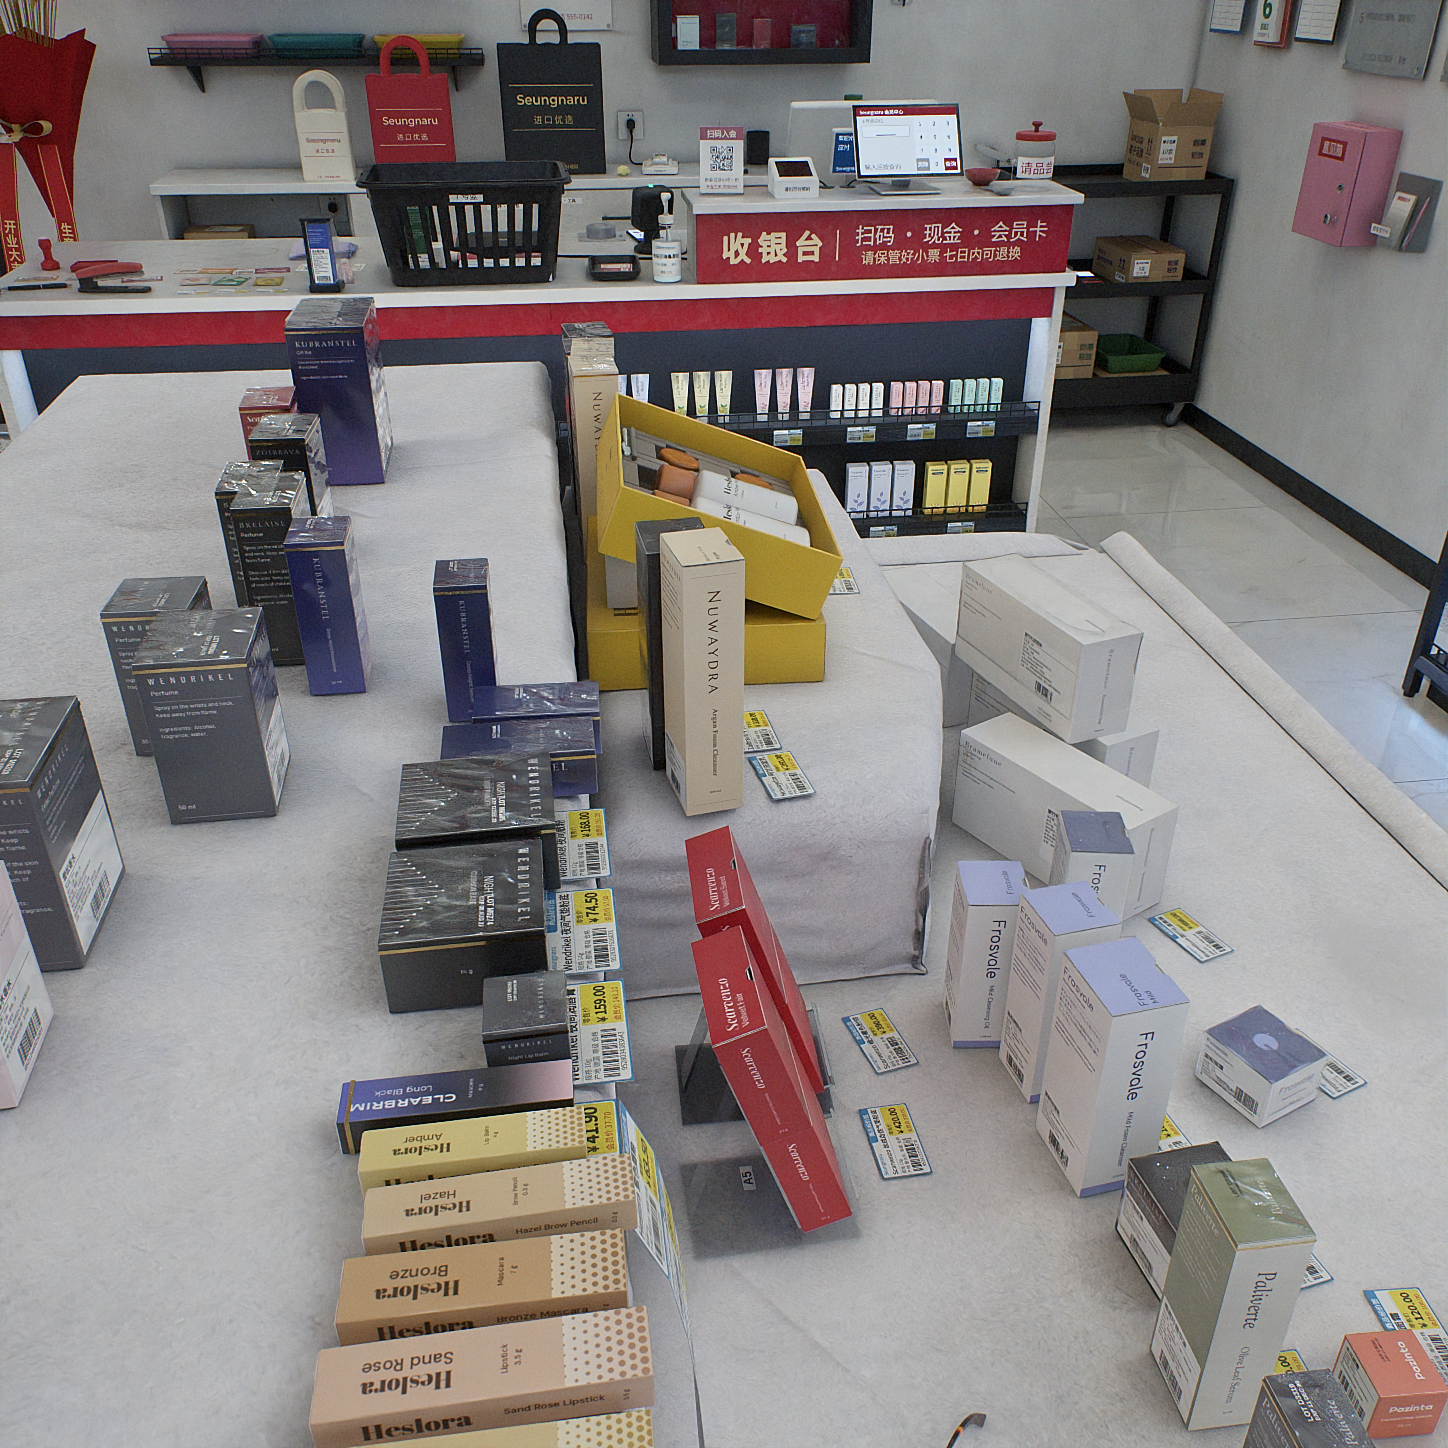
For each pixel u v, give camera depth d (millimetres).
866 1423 825
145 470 1331
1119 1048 902
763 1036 819
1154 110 4526
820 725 1203
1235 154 4604
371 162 4609
